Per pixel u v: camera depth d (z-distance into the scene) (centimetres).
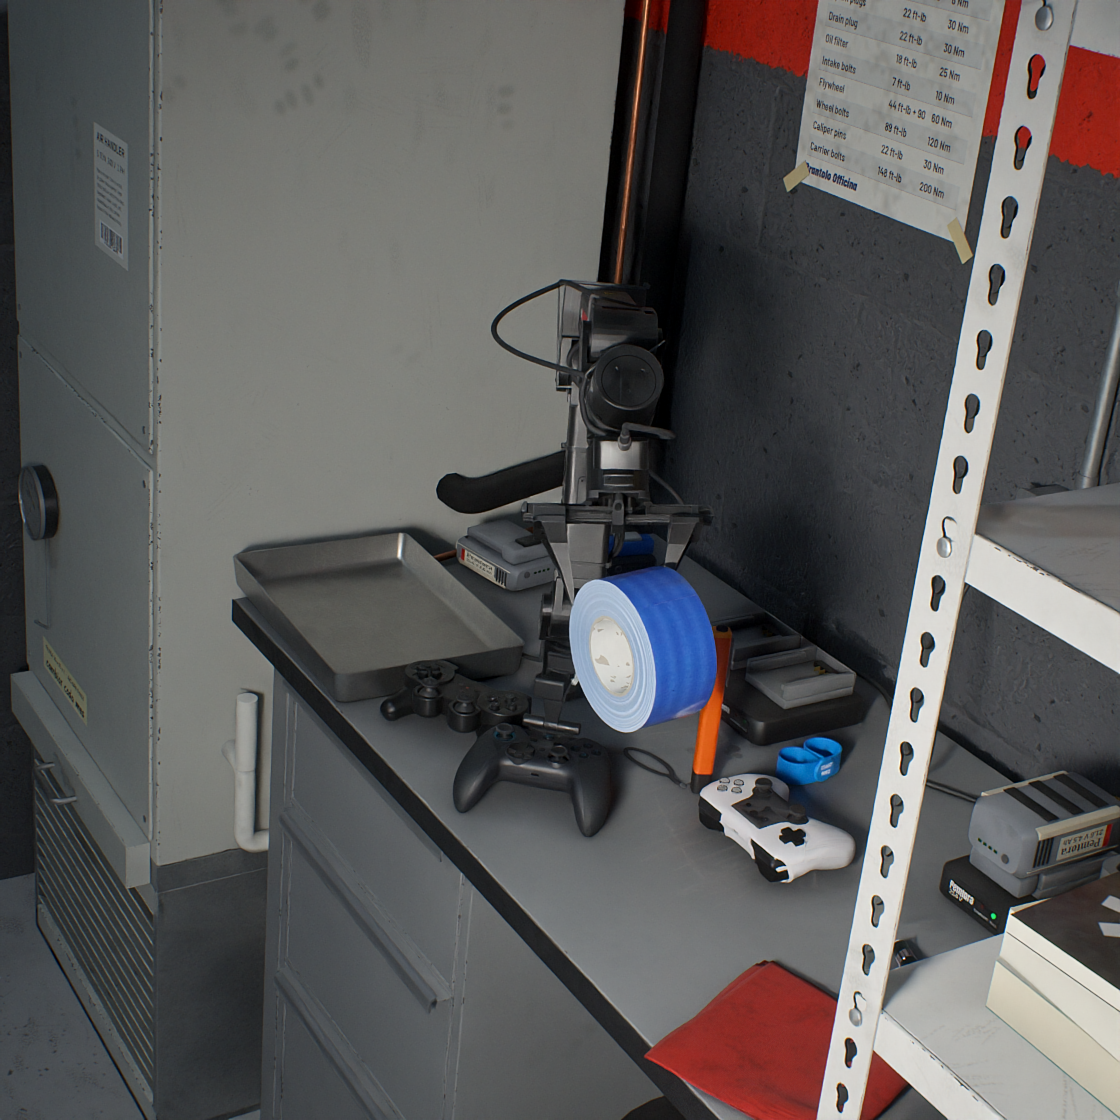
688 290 248.4
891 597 222.0
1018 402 199.8
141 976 266.9
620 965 164.9
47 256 249.6
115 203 223.0
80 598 259.1
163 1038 260.6
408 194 228.4
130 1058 275.4
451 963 195.9
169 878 250.3
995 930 173.5
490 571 234.0
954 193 203.4
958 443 109.5
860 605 227.2
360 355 233.8
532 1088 205.8
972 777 201.4
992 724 210.3
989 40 195.9
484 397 246.0
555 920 170.2
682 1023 158.3
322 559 232.0
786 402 233.9
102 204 227.2
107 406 236.8
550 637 206.6
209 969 260.0
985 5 195.6
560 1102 209.2
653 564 238.1
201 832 250.0
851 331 221.4
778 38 225.2
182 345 220.8
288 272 224.1
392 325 234.5
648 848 182.6
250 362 226.3
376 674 202.9
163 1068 262.7
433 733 199.1
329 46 215.5
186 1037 262.7
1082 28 97.5
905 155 209.0
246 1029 267.8
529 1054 203.4
